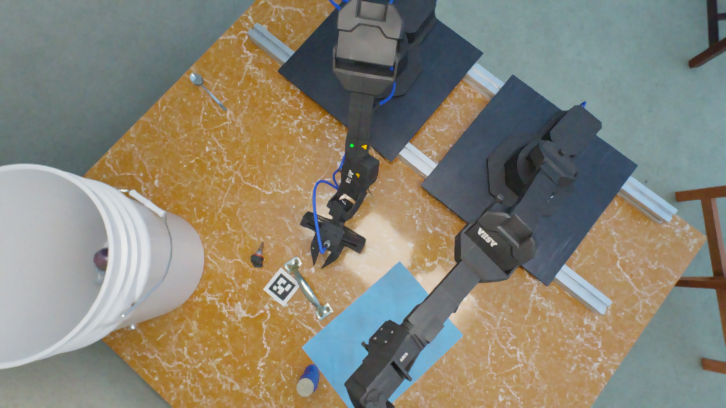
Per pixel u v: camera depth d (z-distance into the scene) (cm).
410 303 90.9
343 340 89.5
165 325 90.2
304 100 99.5
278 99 99.6
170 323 90.3
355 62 95.3
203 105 99.3
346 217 78.2
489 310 90.7
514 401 87.4
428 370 88.5
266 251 93.1
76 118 146.3
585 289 88.2
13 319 67.2
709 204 161.8
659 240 93.5
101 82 144.2
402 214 94.6
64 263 82.7
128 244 61.8
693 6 194.9
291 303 91.0
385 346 51.6
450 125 98.4
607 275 92.1
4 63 114.6
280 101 99.5
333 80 95.5
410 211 94.7
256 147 97.4
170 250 72.0
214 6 162.6
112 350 98.6
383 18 55.7
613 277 92.0
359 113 64.6
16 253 72.1
